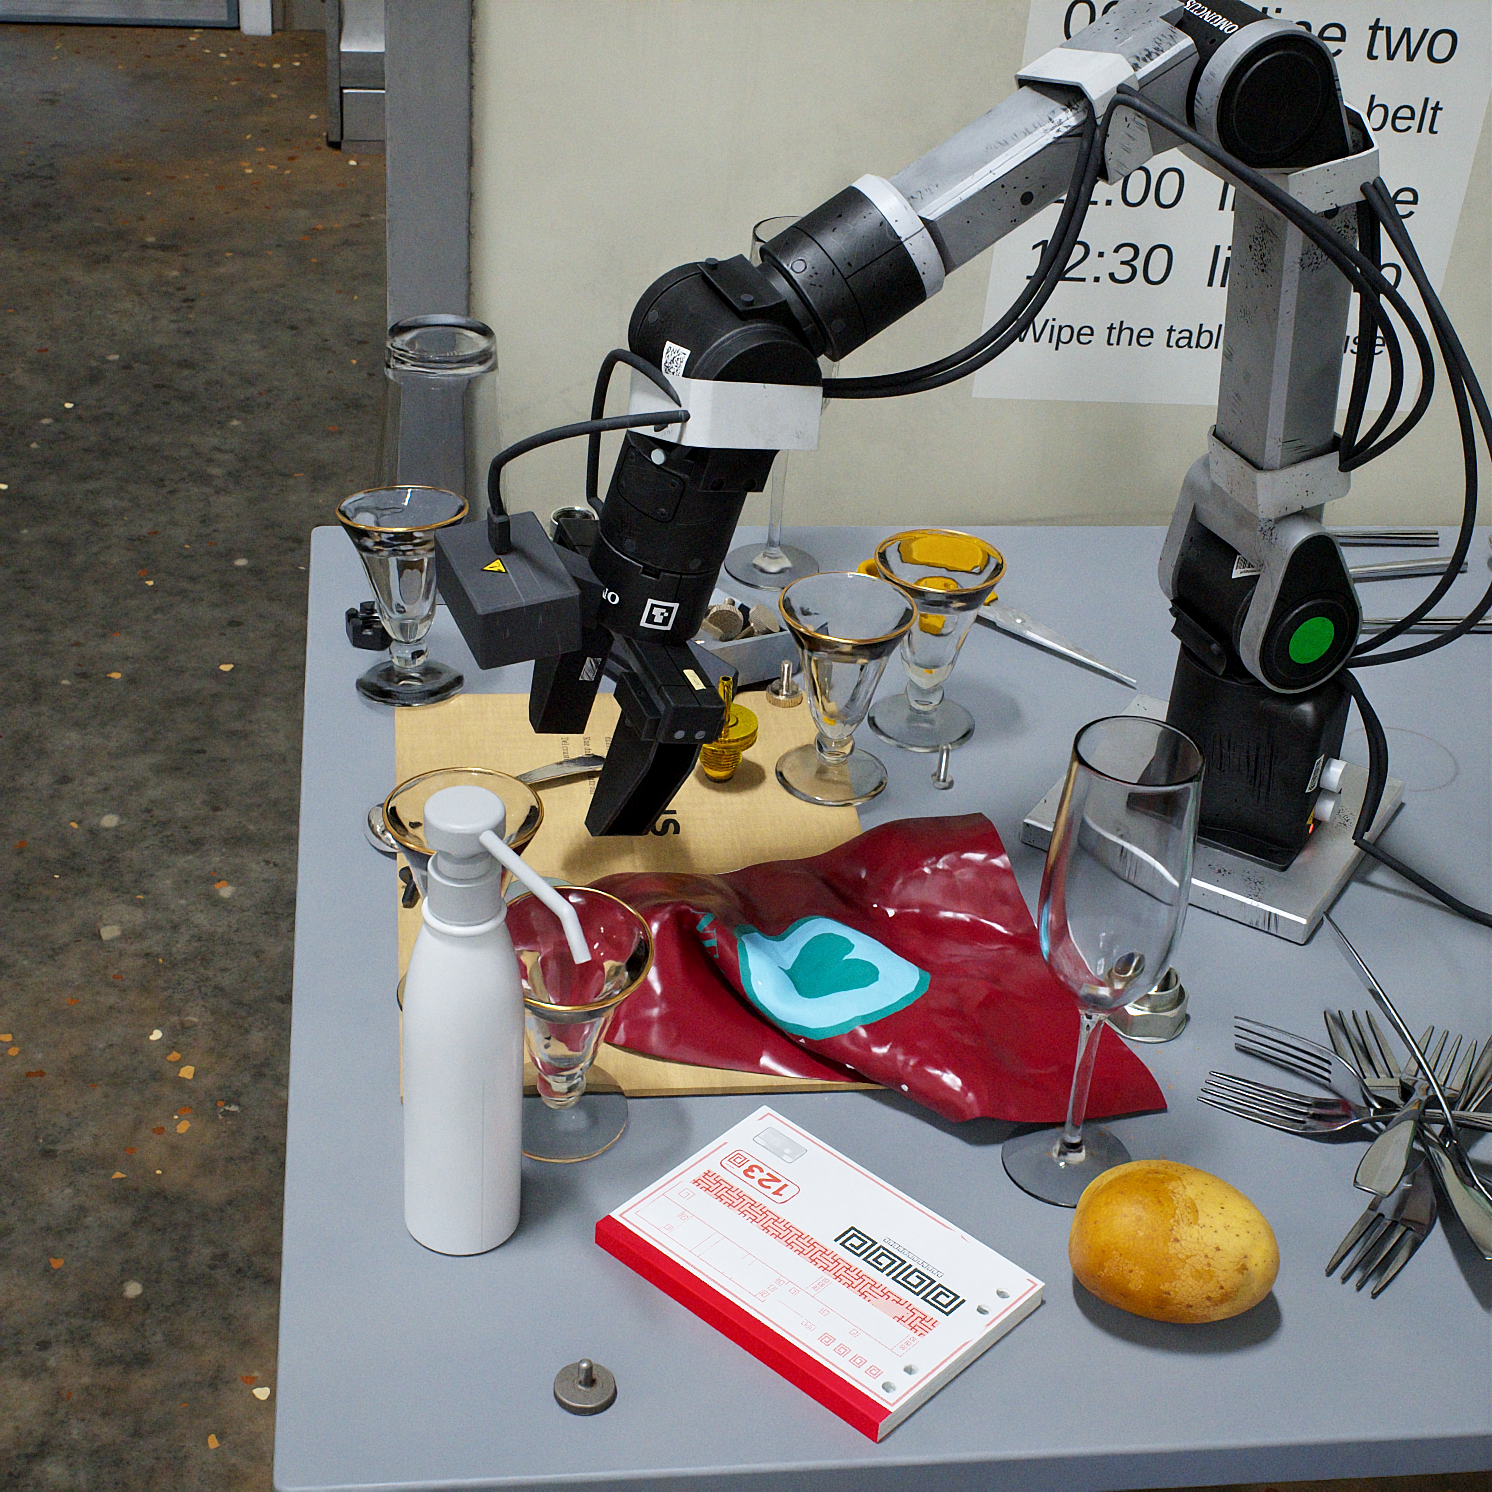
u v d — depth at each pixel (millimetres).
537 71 1520
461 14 1482
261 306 3652
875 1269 1049
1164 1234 1014
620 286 1599
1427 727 1462
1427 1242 1101
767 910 1258
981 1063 1142
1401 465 1738
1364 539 1641
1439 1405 1021
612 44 1516
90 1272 2040
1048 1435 995
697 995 1170
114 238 3827
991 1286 1045
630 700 1115
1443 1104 1125
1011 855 1326
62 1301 2012
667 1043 1158
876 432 1676
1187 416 1698
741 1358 1018
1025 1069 1160
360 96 4135
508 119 1533
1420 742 1447
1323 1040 1213
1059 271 1083
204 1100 2221
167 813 2581
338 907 1251
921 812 1354
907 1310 1031
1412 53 1580
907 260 1065
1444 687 1501
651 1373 1008
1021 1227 1092
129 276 3712
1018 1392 1012
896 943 1243
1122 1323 1048
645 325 1081
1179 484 1725
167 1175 2140
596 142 1547
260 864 2518
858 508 1705
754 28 1522
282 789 2631
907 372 1110
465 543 1114
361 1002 1191
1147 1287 1014
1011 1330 1041
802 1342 1012
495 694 1415
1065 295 1639
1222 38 1075
